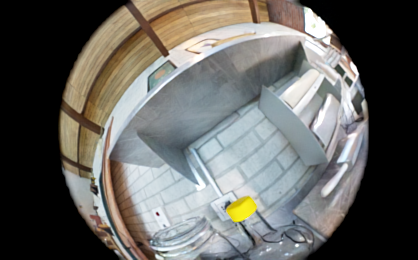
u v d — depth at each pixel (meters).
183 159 0.342
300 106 0.190
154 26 0.643
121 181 0.465
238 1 0.552
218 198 0.268
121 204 0.394
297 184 0.220
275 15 0.730
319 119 0.185
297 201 0.181
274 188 0.247
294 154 0.261
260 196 0.254
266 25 0.900
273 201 0.230
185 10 0.607
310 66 0.225
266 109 0.310
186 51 0.854
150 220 0.305
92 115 0.834
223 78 0.222
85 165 0.962
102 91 0.805
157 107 0.184
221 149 0.349
